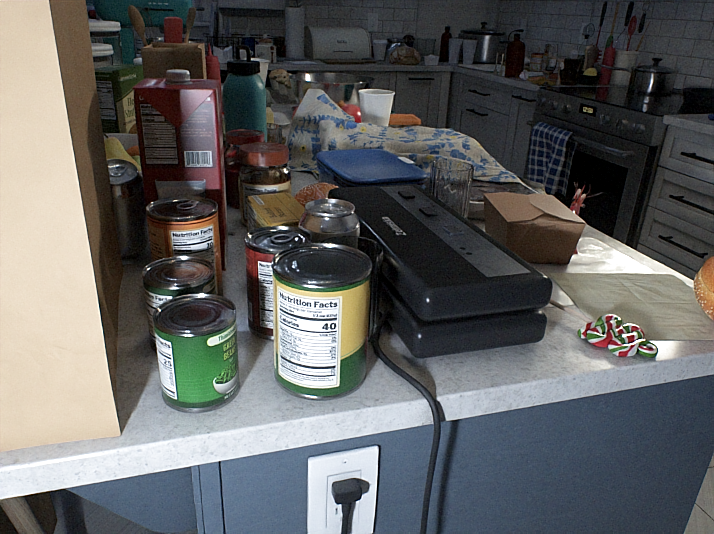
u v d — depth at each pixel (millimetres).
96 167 639
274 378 550
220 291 680
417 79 3554
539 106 2774
